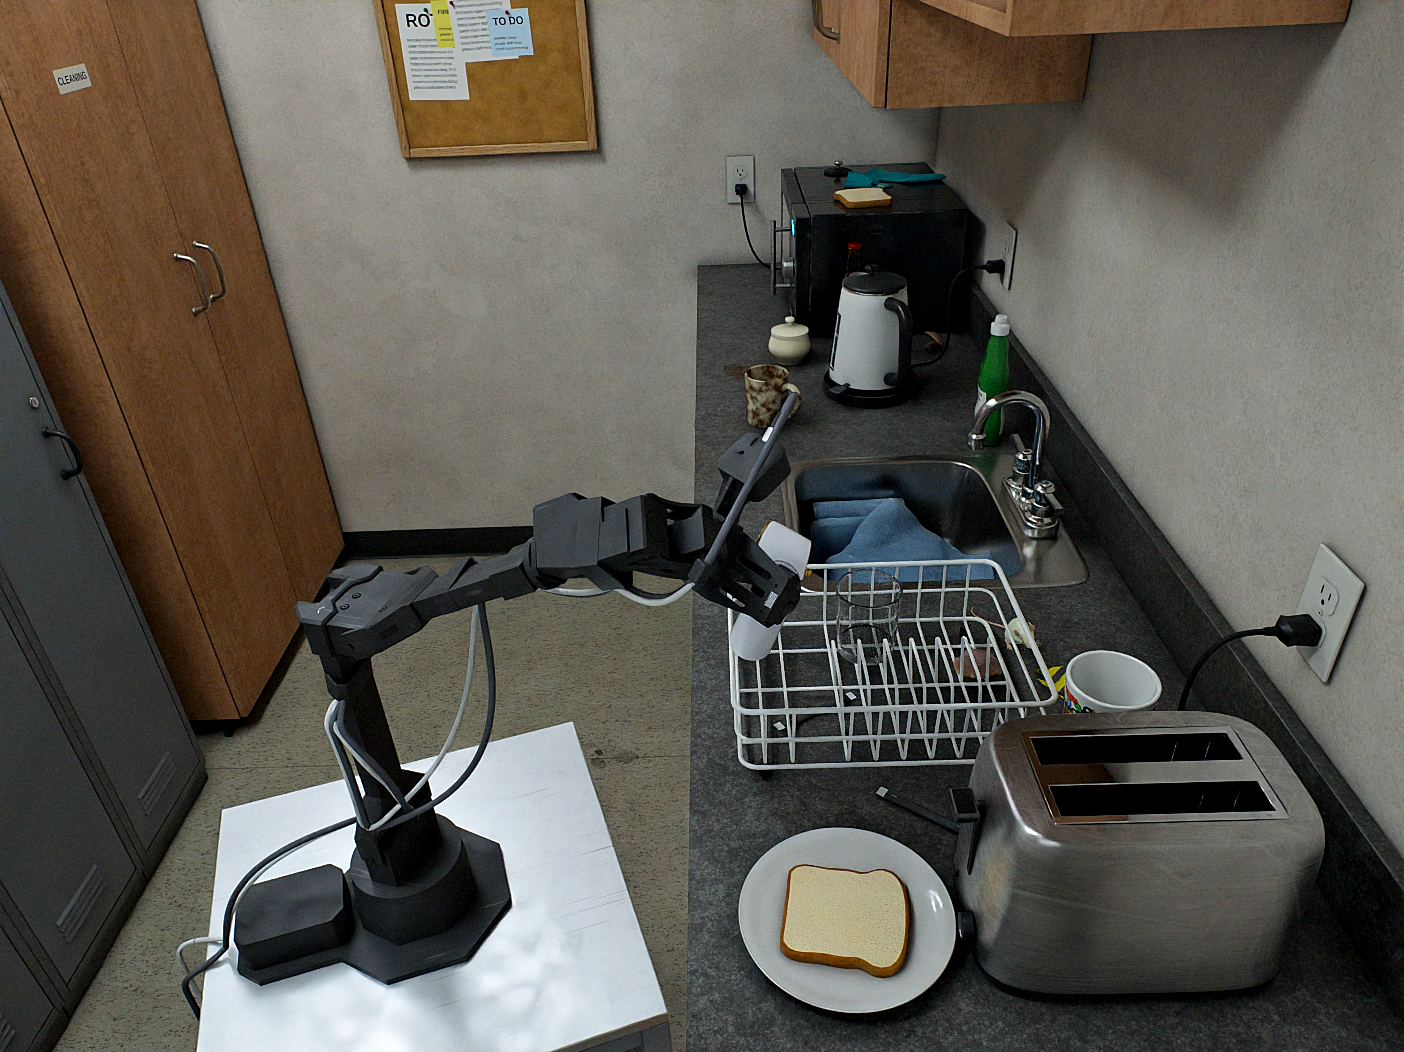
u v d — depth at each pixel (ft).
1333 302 3.011
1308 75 3.099
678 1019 5.955
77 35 6.192
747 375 5.930
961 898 2.996
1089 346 4.995
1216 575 3.781
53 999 5.928
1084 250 5.020
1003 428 5.838
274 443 8.745
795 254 6.845
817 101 8.066
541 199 8.489
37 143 5.791
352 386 9.425
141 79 6.875
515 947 3.612
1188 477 3.982
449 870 3.586
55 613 6.057
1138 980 2.720
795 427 5.961
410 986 3.496
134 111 6.779
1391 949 2.737
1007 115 6.244
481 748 3.082
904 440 5.758
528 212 8.548
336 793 4.293
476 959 3.577
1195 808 2.698
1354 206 2.898
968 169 7.233
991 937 2.754
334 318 9.064
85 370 6.465
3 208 5.910
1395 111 2.712
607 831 4.054
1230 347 3.624
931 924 2.982
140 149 6.836
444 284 8.891
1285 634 3.091
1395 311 2.738
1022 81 4.910
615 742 7.977
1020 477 5.060
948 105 4.970
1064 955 2.671
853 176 7.331
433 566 10.278
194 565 7.358
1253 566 3.515
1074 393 5.227
